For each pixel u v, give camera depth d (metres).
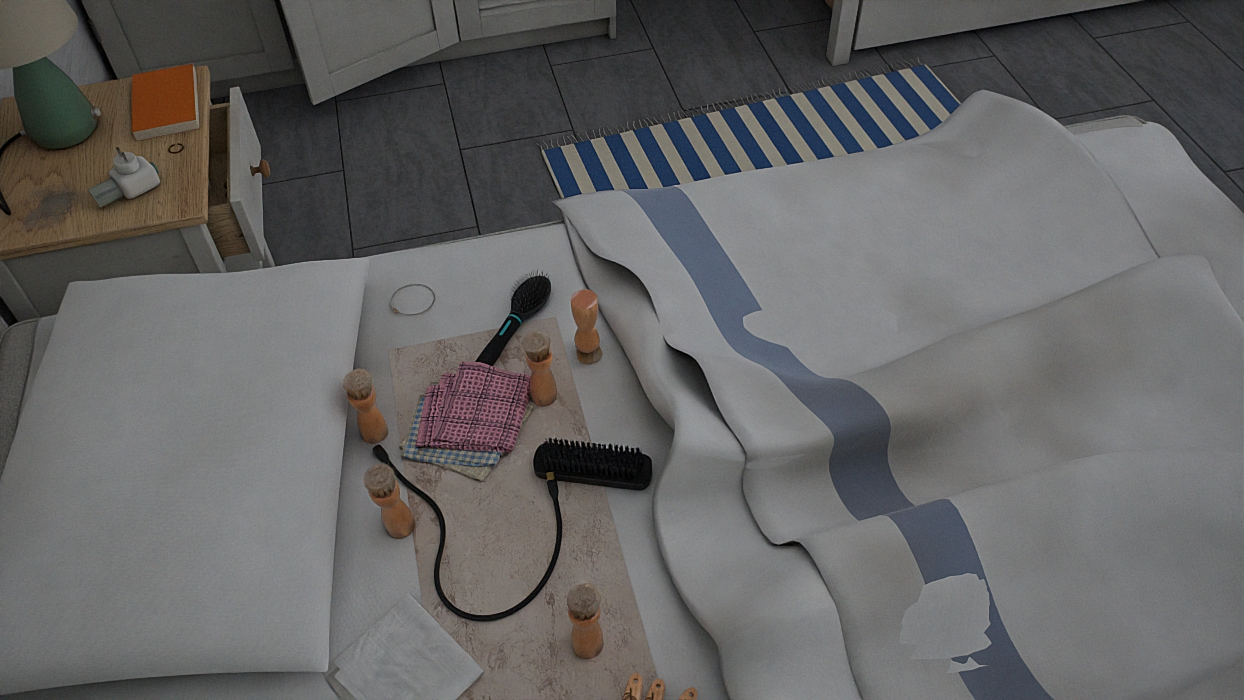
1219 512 1.196
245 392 1.364
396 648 1.232
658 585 1.280
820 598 1.155
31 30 1.628
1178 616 1.206
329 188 2.589
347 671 1.215
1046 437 1.391
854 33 2.817
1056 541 1.234
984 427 1.369
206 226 1.769
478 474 1.386
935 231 1.666
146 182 1.722
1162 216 1.677
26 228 1.689
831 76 2.828
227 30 2.669
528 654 1.226
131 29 2.607
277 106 2.817
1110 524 1.230
